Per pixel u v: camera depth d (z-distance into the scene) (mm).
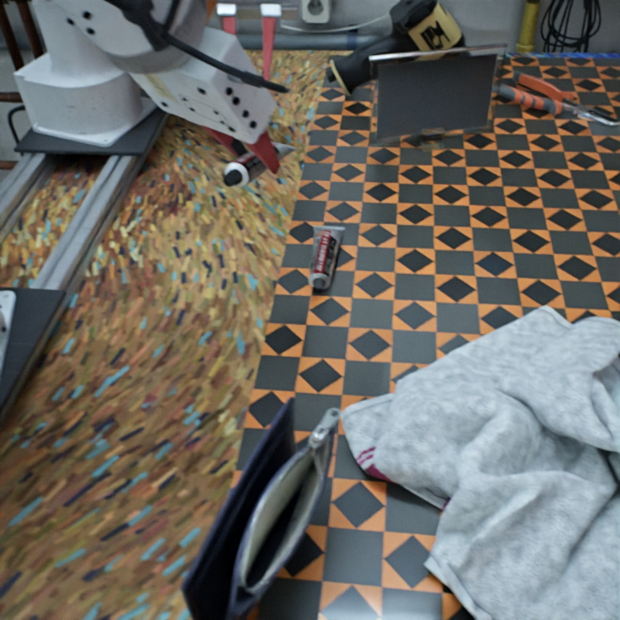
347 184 865
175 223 821
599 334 600
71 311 716
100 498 553
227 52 455
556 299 697
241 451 579
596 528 499
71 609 488
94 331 693
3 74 1910
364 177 875
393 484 550
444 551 493
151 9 388
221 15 634
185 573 504
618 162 876
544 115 971
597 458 527
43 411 620
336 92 1048
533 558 475
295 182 875
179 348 671
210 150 941
